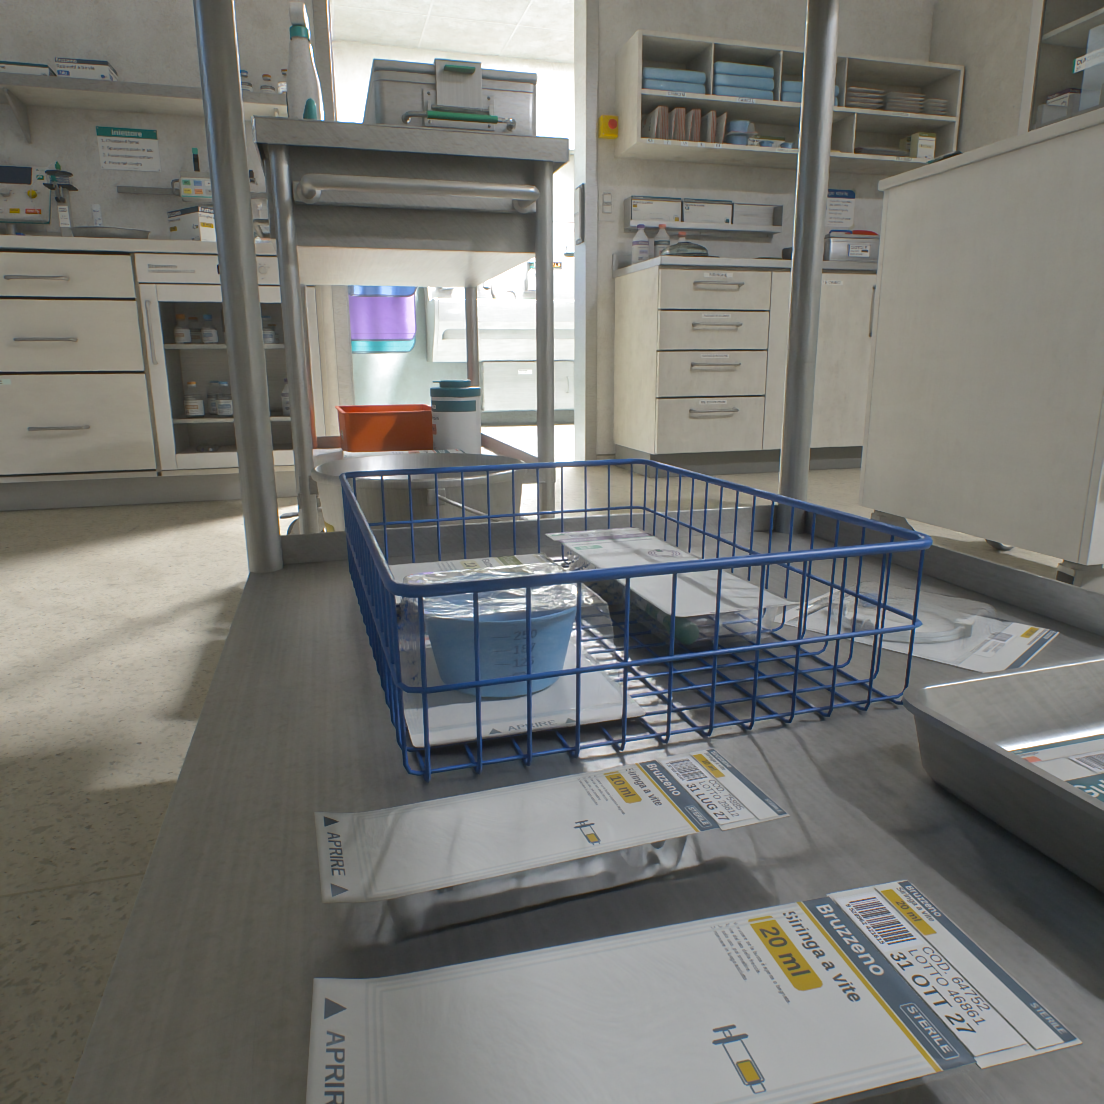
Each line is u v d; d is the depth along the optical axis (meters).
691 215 3.615
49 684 1.256
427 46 5.653
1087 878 0.296
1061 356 1.422
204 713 0.452
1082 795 0.287
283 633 0.585
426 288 5.962
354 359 6.035
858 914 0.243
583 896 0.295
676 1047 0.197
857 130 3.795
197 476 2.900
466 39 5.535
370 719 0.443
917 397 1.774
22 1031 0.602
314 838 0.332
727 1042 0.198
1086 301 1.369
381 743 0.415
